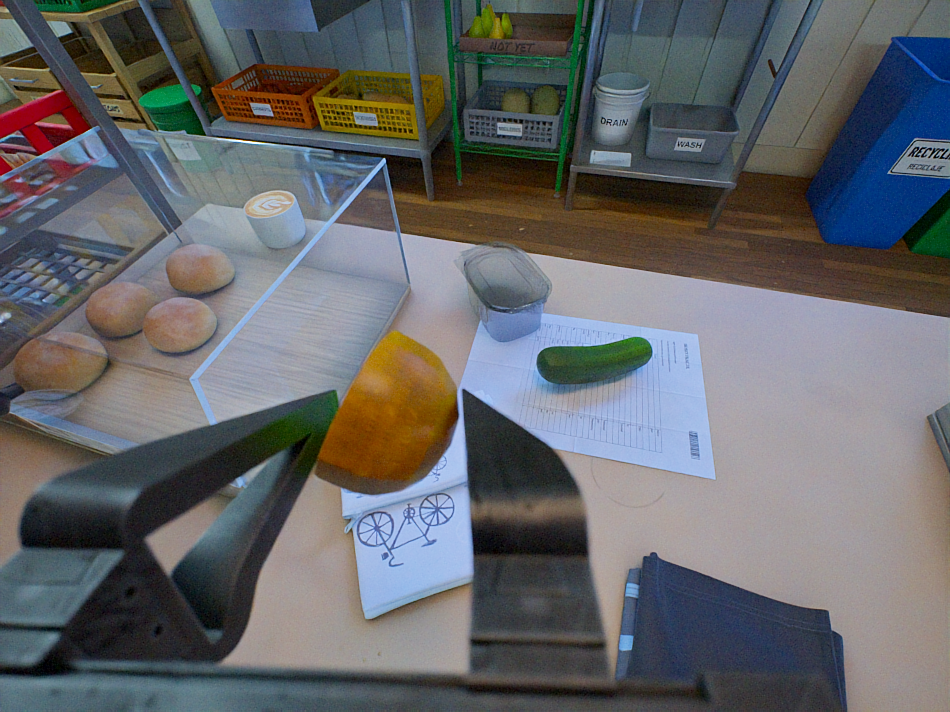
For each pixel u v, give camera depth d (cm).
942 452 44.7
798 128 202.8
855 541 39.8
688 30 186.5
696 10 180.8
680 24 185.8
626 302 61.0
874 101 163.1
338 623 37.4
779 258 177.1
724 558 39.4
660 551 40.0
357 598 38.6
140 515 7.3
